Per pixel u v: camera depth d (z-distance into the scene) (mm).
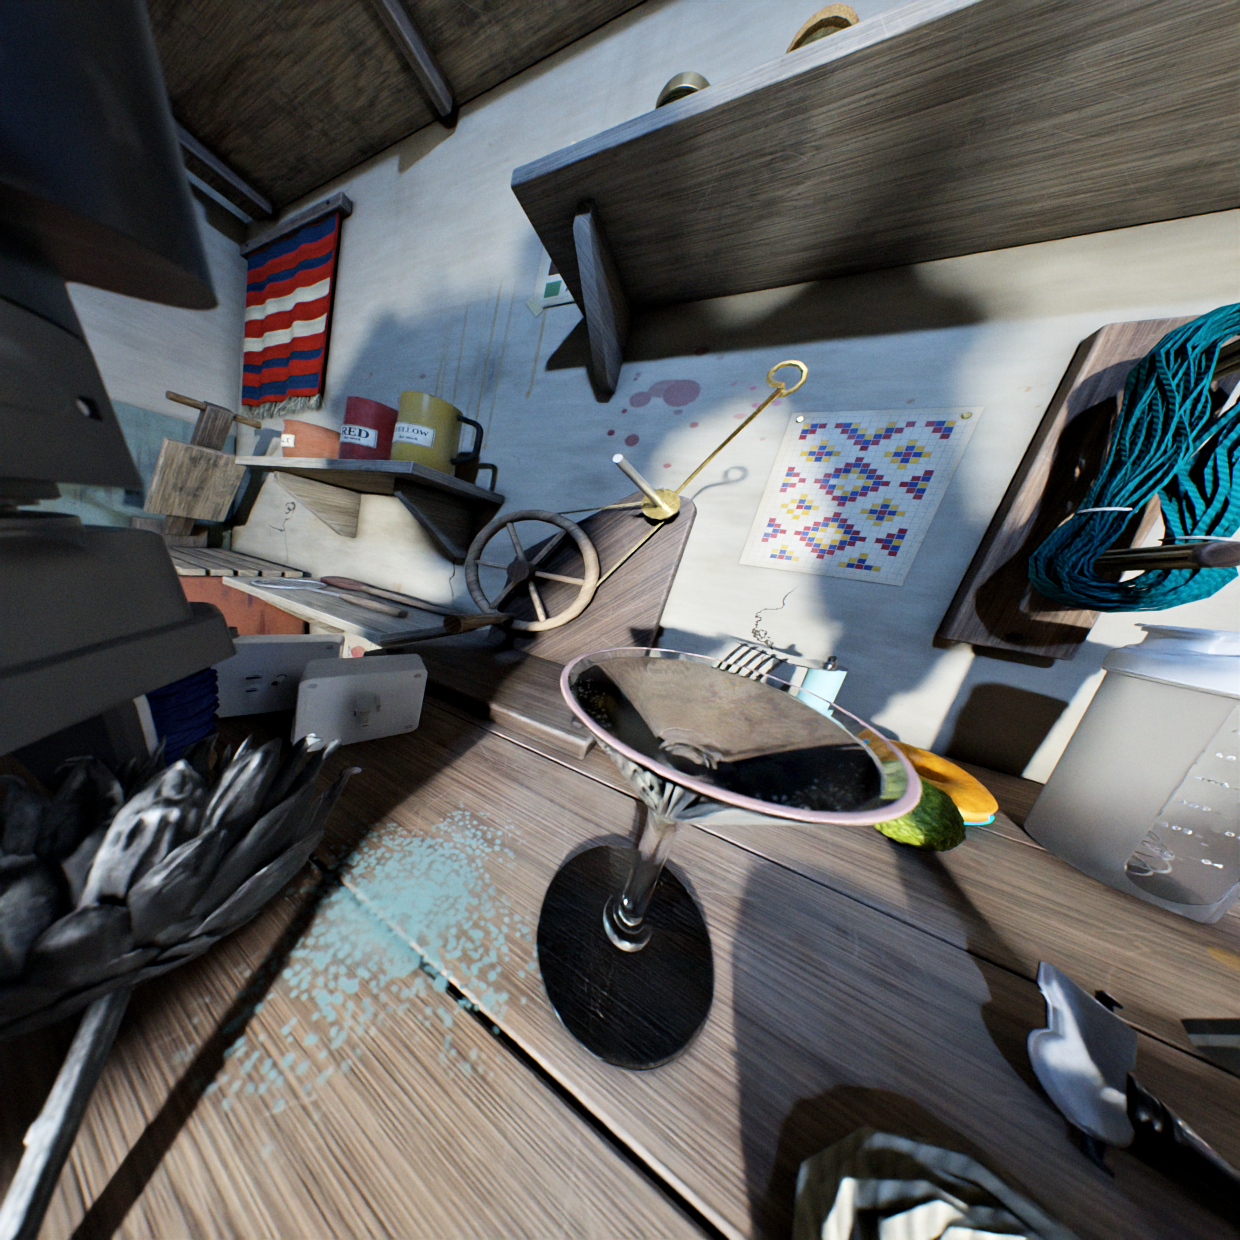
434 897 138
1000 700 349
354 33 519
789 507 417
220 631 113
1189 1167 94
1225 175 253
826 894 170
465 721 278
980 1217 73
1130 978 152
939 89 234
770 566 430
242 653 228
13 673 69
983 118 244
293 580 737
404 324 684
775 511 423
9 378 55
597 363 459
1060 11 197
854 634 399
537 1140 86
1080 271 307
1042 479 310
